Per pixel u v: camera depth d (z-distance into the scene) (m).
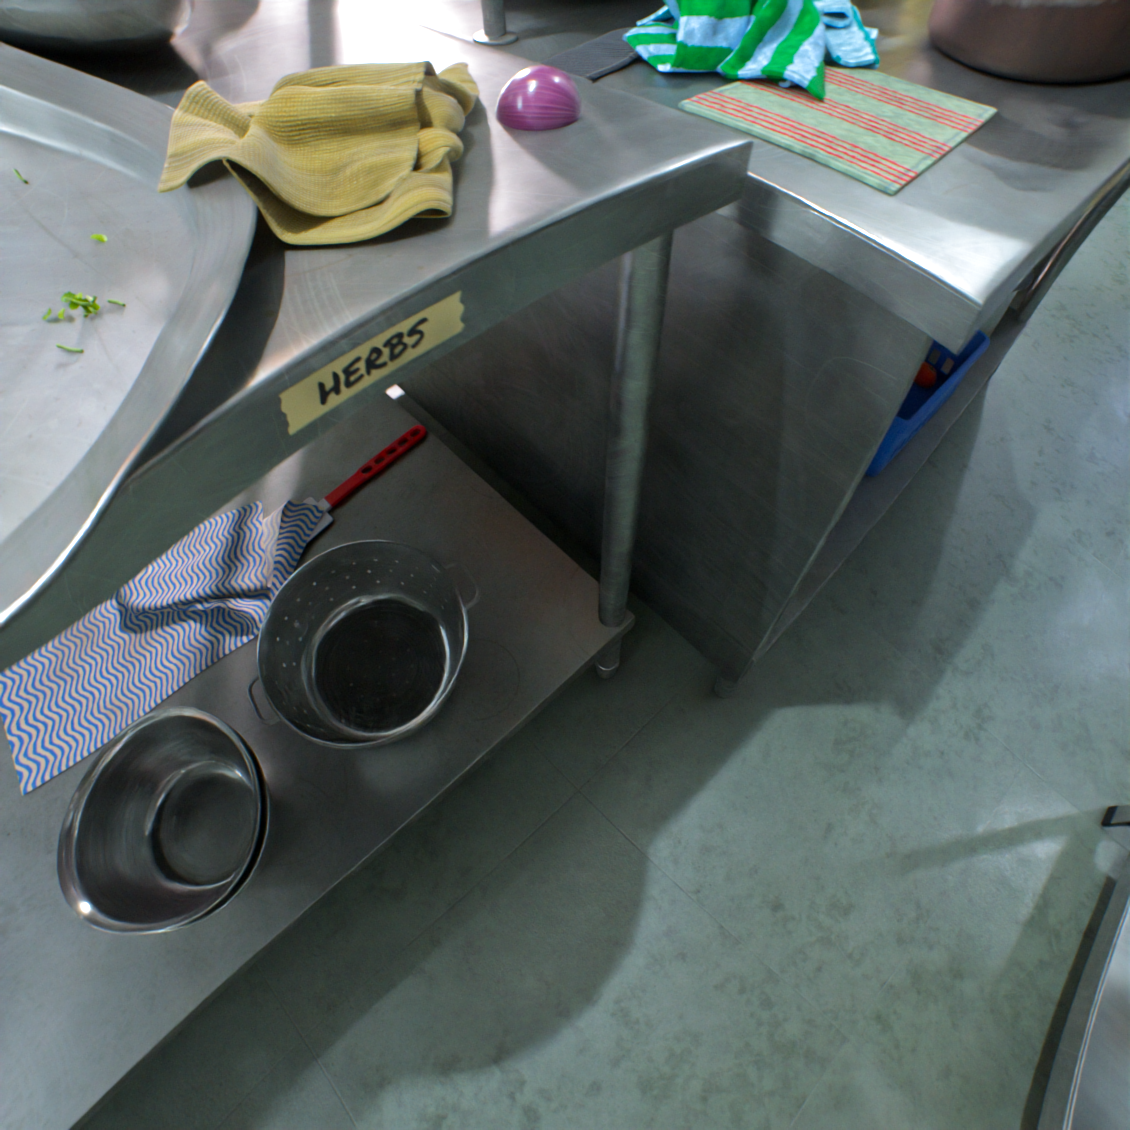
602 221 0.308
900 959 0.870
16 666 0.850
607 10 0.622
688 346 0.587
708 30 0.470
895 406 0.480
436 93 0.297
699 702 1.097
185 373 0.190
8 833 0.732
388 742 0.741
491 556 0.976
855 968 0.866
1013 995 0.841
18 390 0.221
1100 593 1.224
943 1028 0.818
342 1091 0.766
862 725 1.076
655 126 0.348
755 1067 0.795
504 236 0.273
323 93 0.273
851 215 0.374
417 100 0.292
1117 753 1.039
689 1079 0.788
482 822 0.985
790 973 0.866
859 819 0.992
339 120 0.279
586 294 0.645
